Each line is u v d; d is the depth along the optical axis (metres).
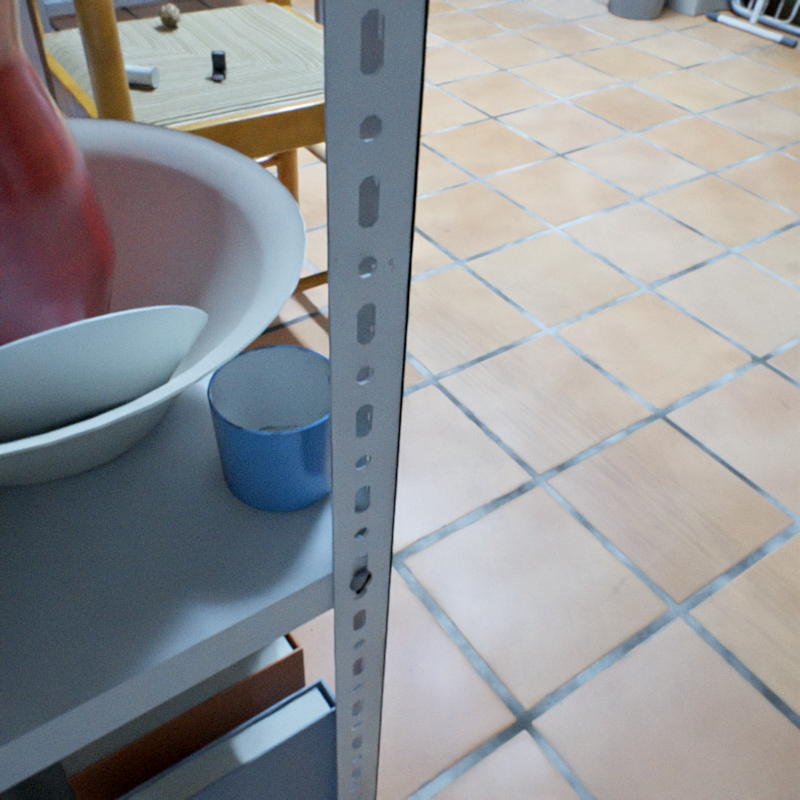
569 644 0.945
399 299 0.295
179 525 0.403
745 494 1.136
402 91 0.241
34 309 0.391
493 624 0.961
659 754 0.851
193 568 0.384
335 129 0.235
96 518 0.404
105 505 0.411
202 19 1.209
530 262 1.575
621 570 1.028
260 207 0.457
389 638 0.941
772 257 1.628
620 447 1.197
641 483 1.144
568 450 1.187
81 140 0.511
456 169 1.866
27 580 0.375
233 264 0.458
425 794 0.811
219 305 0.455
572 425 1.229
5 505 0.408
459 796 0.810
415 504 1.097
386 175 0.256
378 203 0.262
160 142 0.506
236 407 0.425
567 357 1.354
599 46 2.564
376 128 0.272
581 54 2.500
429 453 1.171
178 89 1.010
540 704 0.889
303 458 0.384
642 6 2.750
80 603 0.367
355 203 0.256
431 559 1.029
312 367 0.419
